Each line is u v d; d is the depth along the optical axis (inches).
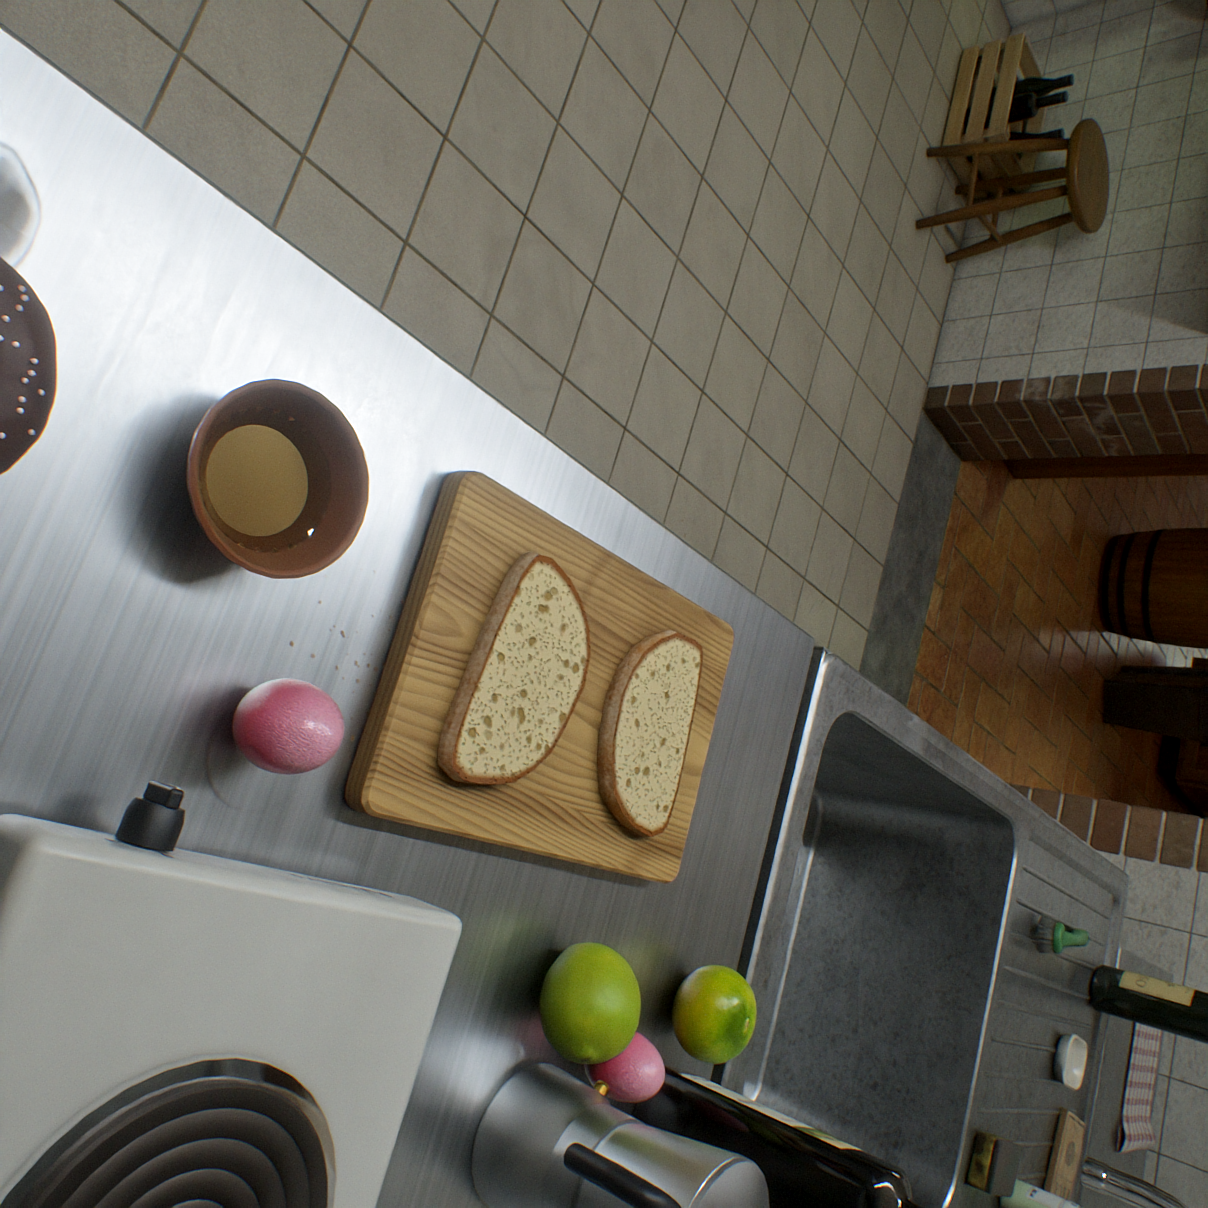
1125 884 69.99
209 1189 16.67
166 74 52.97
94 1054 15.57
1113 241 115.56
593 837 26.52
